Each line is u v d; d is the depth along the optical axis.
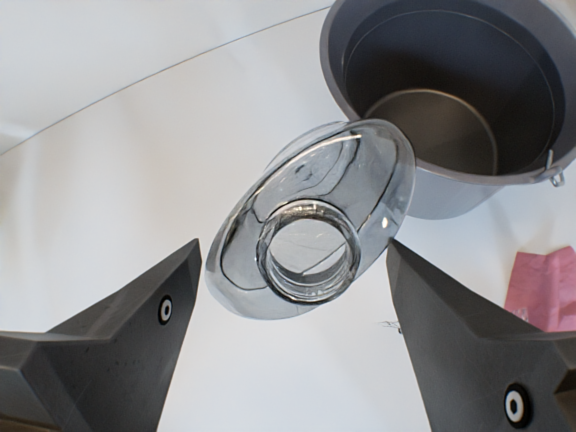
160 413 0.095
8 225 0.633
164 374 0.097
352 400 0.469
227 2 0.608
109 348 0.072
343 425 0.460
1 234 0.629
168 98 0.669
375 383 0.472
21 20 0.471
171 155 0.627
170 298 0.100
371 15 0.437
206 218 0.580
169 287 0.099
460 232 0.521
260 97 0.641
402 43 0.510
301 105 0.624
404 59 0.541
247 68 0.666
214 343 0.517
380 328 0.495
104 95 0.690
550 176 0.288
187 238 0.574
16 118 0.635
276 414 0.475
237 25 0.663
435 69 0.557
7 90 0.570
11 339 0.051
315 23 0.683
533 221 0.510
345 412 0.465
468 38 0.481
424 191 0.418
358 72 0.497
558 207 0.511
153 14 0.573
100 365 0.068
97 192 0.624
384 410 0.459
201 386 0.499
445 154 0.559
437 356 0.089
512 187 0.531
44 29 0.505
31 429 0.054
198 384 0.501
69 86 0.631
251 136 0.617
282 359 0.499
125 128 0.661
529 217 0.513
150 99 0.674
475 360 0.072
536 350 0.053
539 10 0.375
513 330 0.072
